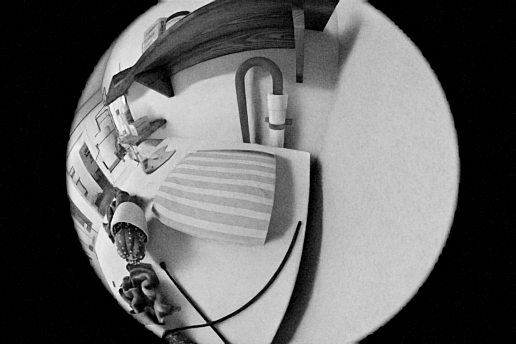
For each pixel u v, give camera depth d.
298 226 0.194
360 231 0.097
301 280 0.213
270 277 0.139
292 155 0.340
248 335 0.052
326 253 0.161
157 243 0.159
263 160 0.276
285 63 0.244
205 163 0.269
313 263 0.196
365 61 0.081
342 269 0.095
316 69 0.231
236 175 0.238
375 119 0.095
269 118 0.340
